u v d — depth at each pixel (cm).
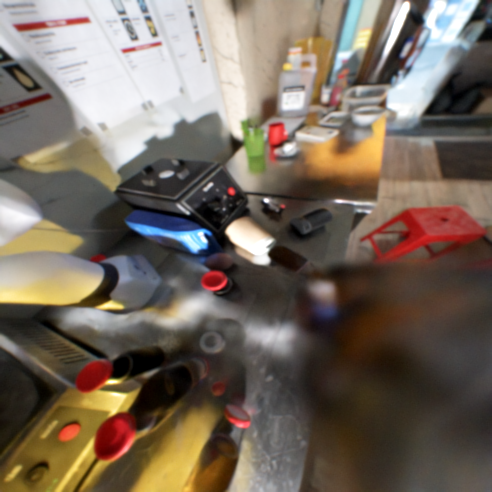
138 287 40.0
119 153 51.0
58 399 24.7
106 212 53.4
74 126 40.5
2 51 29.6
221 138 91.6
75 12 35.0
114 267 37.4
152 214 42.6
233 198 51.1
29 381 26.3
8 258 25.0
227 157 103.6
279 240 49.5
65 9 33.8
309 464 70.7
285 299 38.9
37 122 35.5
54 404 24.5
